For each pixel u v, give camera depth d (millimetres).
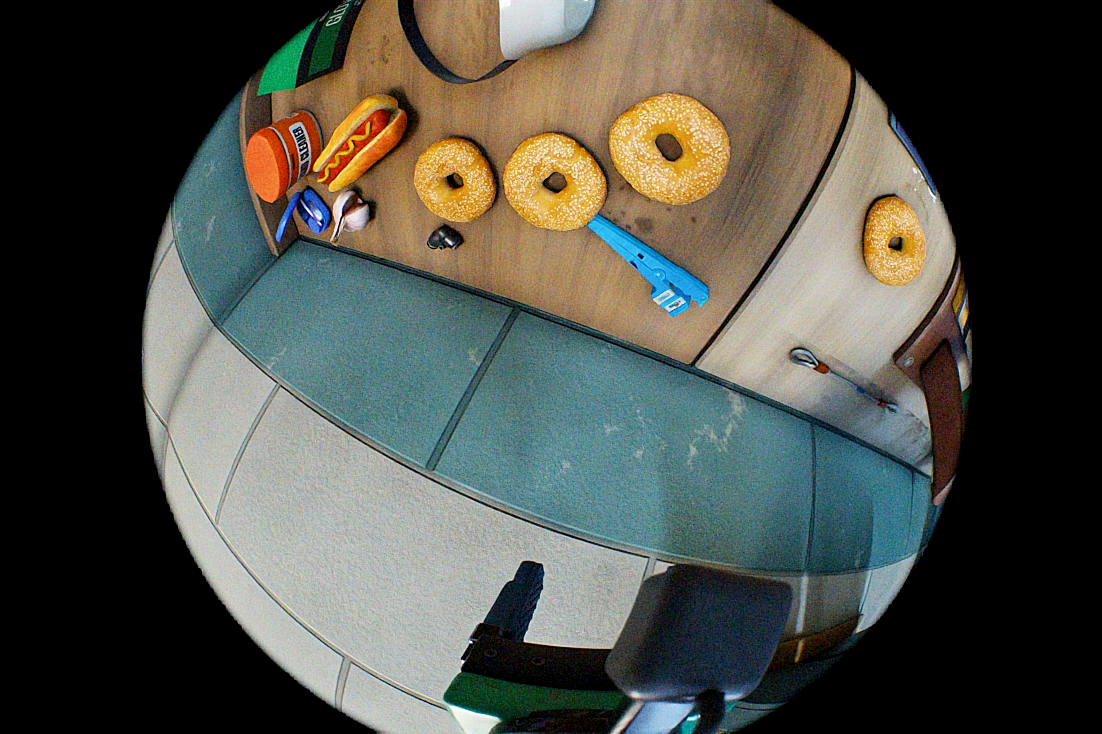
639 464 312
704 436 339
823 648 153
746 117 159
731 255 255
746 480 313
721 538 273
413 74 195
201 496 173
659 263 275
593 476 300
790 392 351
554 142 212
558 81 186
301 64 118
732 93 149
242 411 258
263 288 364
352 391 307
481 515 264
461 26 151
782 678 112
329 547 214
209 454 211
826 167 158
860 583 217
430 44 167
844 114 113
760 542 271
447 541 245
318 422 280
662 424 341
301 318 346
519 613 98
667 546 266
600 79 176
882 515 284
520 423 320
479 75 192
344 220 316
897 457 353
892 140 83
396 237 374
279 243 390
